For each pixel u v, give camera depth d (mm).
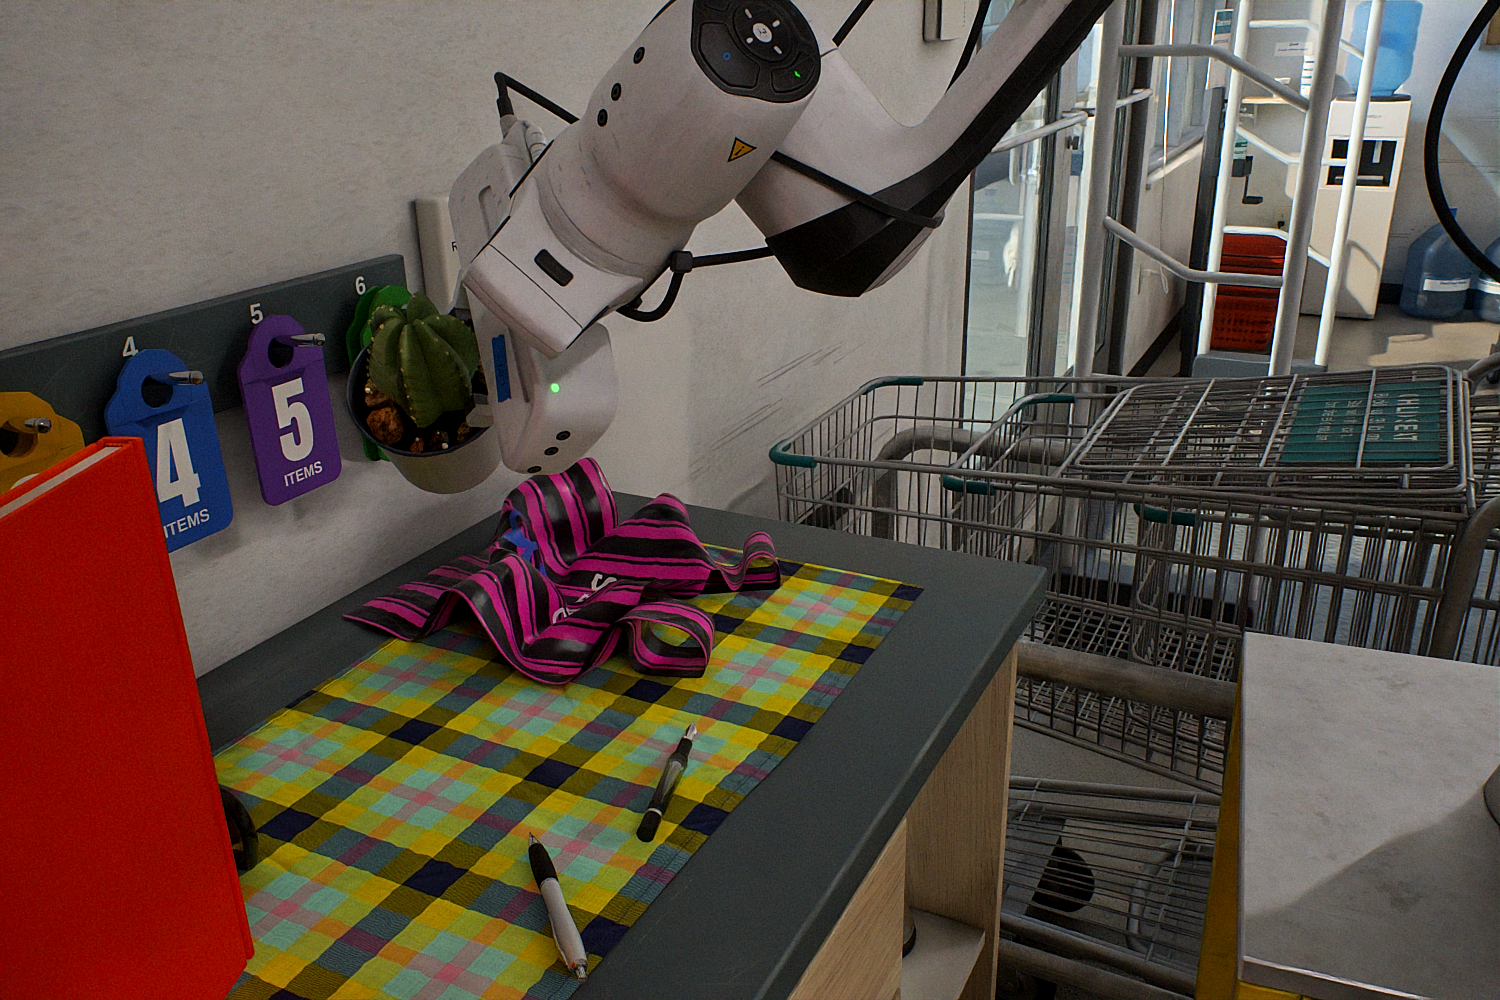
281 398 1005
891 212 656
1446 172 5794
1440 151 5777
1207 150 4614
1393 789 780
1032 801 2022
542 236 646
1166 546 1426
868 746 904
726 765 883
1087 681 1378
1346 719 855
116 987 587
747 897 755
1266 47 5953
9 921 515
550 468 733
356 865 789
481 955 711
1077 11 623
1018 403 1849
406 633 1075
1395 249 5991
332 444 1060
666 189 609
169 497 923
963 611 1101
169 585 622
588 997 682
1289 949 651
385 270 1118
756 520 1304
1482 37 5546
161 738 618
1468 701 874
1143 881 1882
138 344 908
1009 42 635
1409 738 832
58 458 826
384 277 1118
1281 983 644
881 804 839
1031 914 2088
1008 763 1252
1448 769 799
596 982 692
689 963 704
